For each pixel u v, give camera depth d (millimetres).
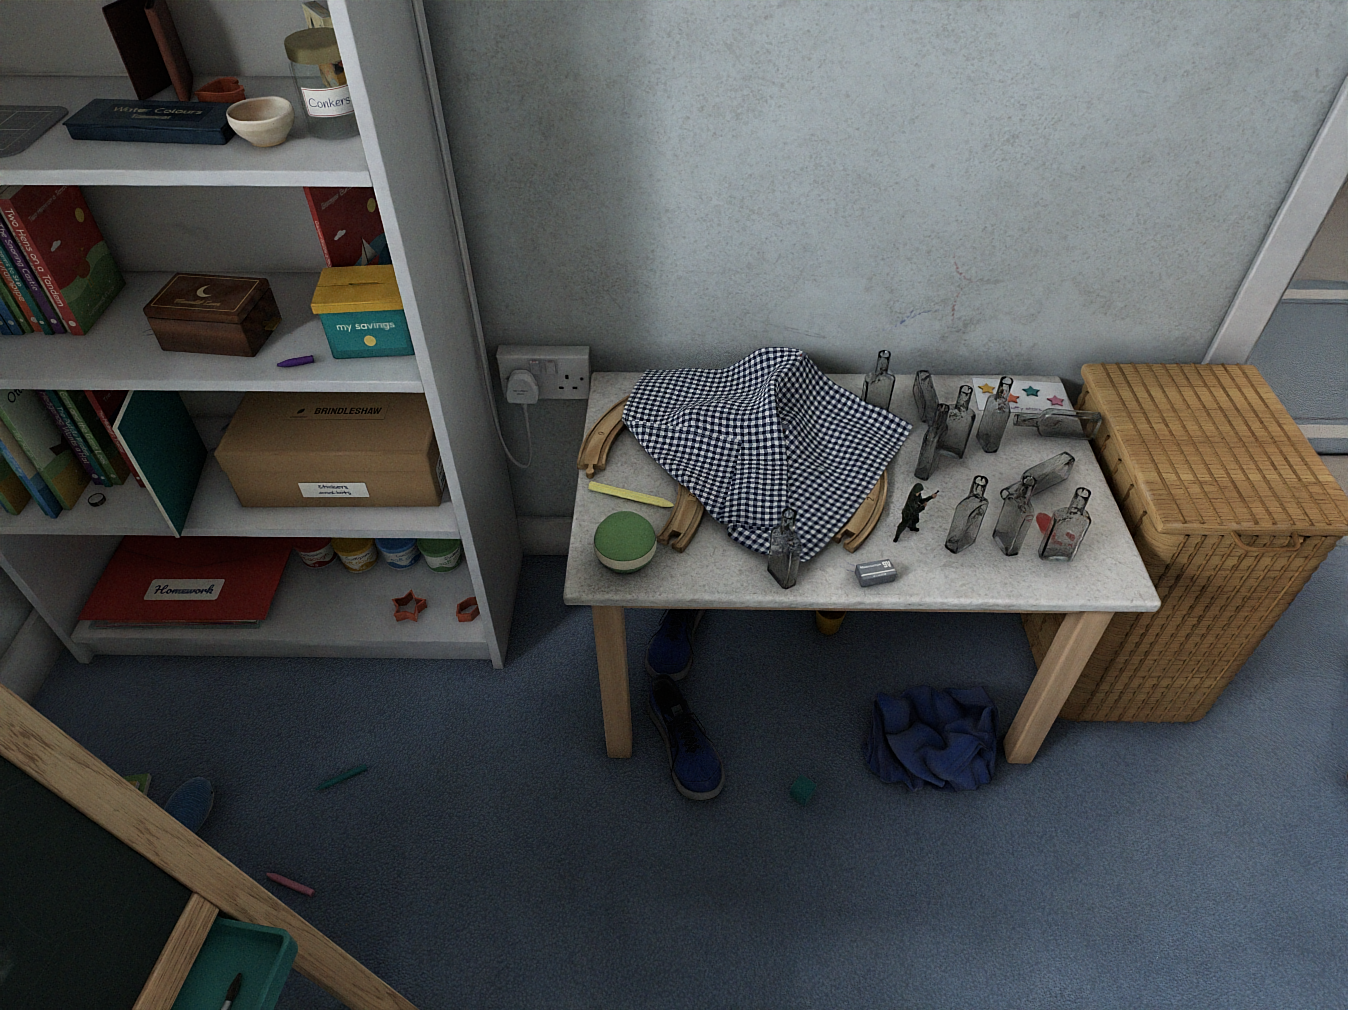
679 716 1467
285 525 1375
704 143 1226
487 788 1461
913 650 1645
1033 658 1632
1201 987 1252
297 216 1288
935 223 1303
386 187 976
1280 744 1511
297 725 1542
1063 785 1461
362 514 1391
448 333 1223
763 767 1485
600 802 1444
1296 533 1186
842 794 1452
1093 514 1246
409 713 1558
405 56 1026
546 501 1722
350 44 873
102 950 778
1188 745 1510
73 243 1214
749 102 1186
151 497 1418
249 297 1185
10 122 1048
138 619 1560
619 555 1122
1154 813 1428
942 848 1390
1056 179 1253
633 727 1537
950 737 1464
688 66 1156
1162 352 1455
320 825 1419
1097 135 1209
